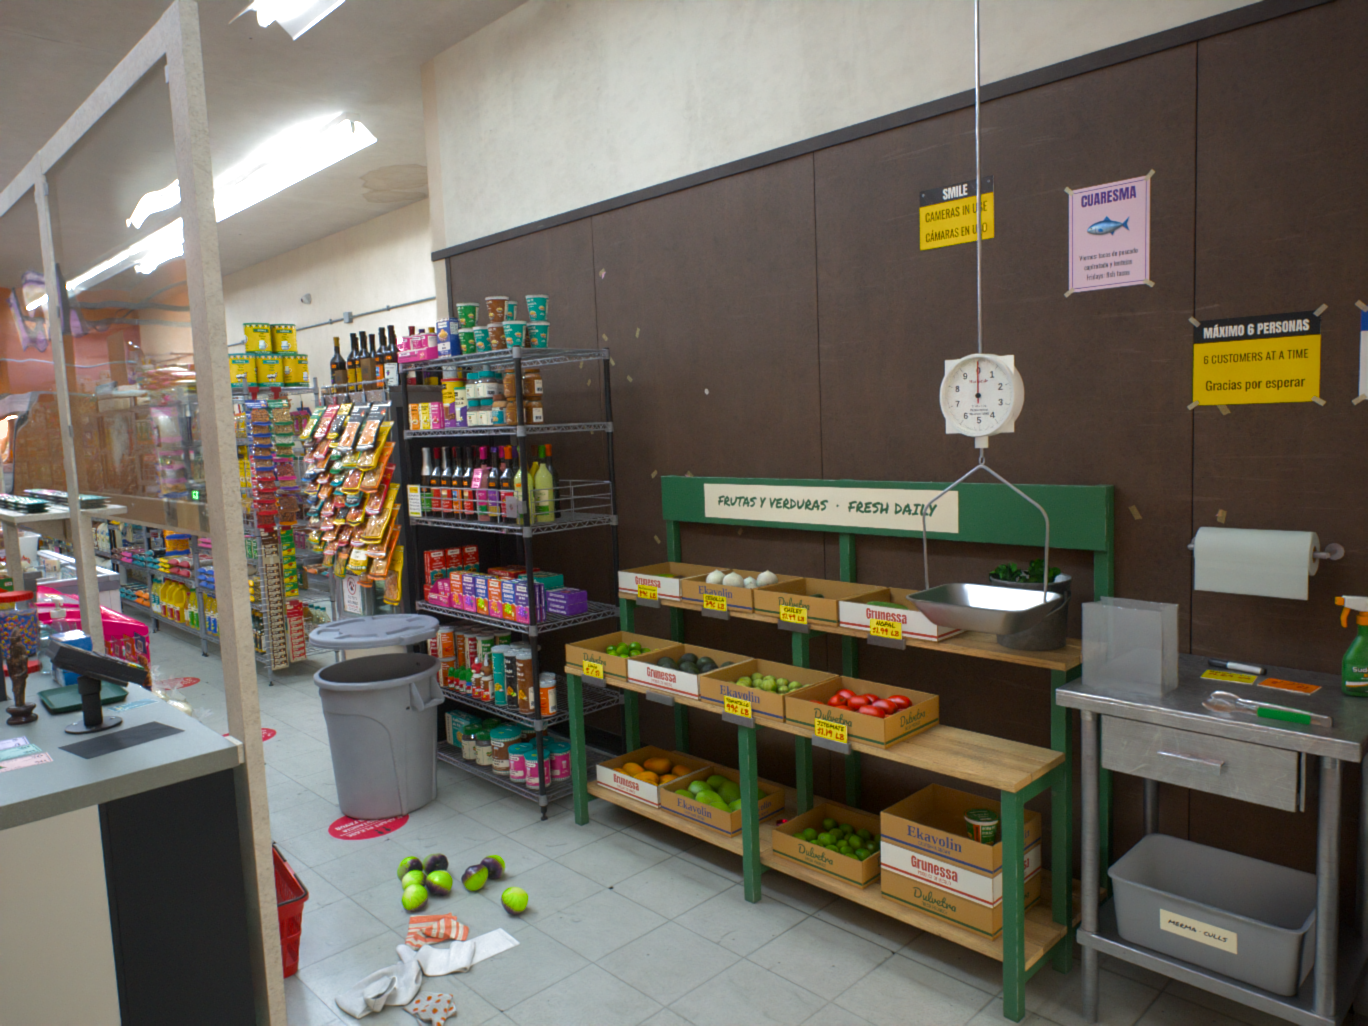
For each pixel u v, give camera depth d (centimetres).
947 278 294.3
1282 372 232.3
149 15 427.9
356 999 252.7
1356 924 226.0
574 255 423.7
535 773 373.6
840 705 278.3
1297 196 226.6
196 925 173.6
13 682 196.8
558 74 419.2
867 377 319.0
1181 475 251.3
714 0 350.6
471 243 479.6
